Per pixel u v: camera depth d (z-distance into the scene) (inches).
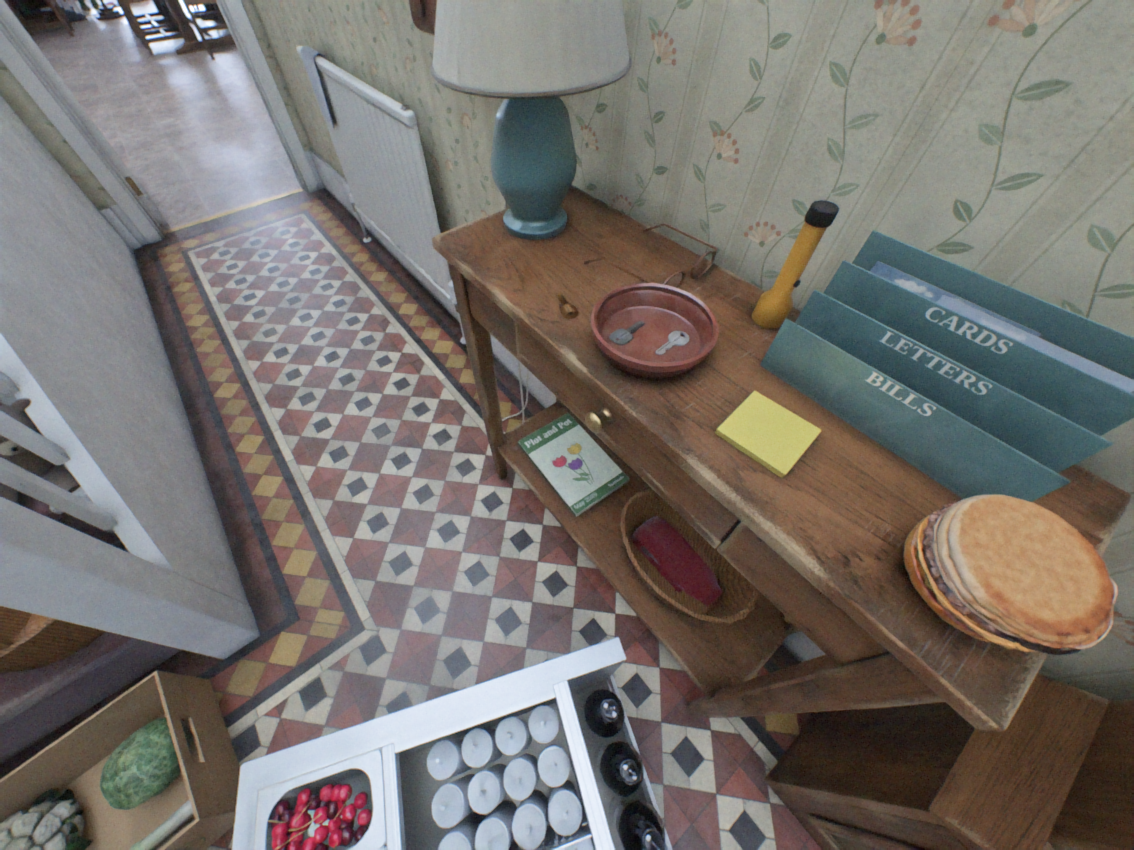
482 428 56.25
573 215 28.68
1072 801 17.61
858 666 15.99
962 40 14.27
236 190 98.91
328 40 56.37
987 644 12.92
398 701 38.29
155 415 49.28
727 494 16.16
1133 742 17.61
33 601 25.06
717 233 25.07
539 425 47.15
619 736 35.24
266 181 101.33
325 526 48.51
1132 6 11.64
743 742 35.95
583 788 23.55
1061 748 19.23
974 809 18.77
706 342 19.85
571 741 24.80
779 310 20.65
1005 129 14.48
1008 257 15.95
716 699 30.15
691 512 20.35
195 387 61.90
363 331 68.36
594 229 27.56
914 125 16.20
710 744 35.93
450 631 41.64
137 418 44.68
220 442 55.91
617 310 22.00
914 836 21.34
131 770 31.85
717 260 25.98
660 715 37.21
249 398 60.38
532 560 45.61
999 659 12.68
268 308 72.46
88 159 73.63
